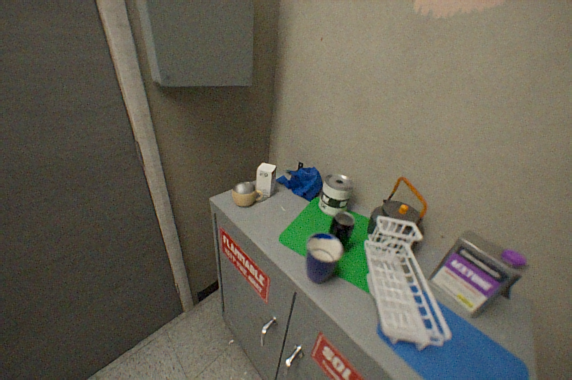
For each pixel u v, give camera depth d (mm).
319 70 814
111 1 522
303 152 1004
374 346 438
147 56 625
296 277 554
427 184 669
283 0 832
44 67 503
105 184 697
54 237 662
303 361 656
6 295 640
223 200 796
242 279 816
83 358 924
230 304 1044
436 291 563
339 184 745
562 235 499
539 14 429
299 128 976
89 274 786
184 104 760
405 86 631
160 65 584
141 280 961
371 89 701
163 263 1007
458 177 607
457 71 540
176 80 628
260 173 796
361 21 661
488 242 493
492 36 482
